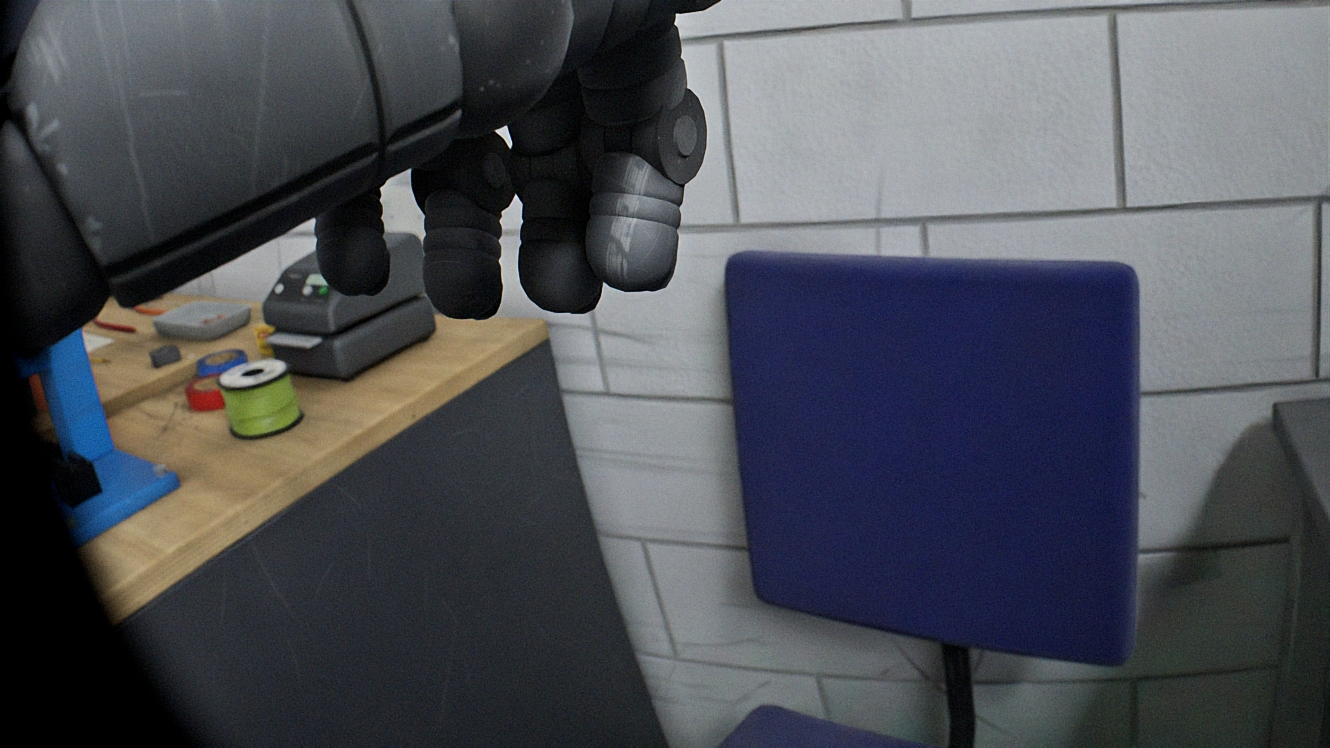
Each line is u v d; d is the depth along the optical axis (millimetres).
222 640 386
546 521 893
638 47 118
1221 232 924
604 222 120
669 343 971
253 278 1005
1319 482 721
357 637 540
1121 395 767
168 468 472
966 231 936
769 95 928
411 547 649
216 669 368
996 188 929
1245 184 917
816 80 924
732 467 987
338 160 54
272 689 418
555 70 75
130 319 850
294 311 703
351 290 112
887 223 947
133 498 392
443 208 125
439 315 966
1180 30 900
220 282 1012
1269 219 920
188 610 363
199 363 674
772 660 1025
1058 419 782
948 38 912
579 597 926
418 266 858
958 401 810
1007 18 914
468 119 68
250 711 385
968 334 807
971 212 934
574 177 130
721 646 1026
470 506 757
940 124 924
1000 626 798
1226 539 969
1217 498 963
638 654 1042
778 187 940
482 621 727
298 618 477
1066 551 779
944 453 815
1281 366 939
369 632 557
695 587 1015
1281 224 920
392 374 754
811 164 935
